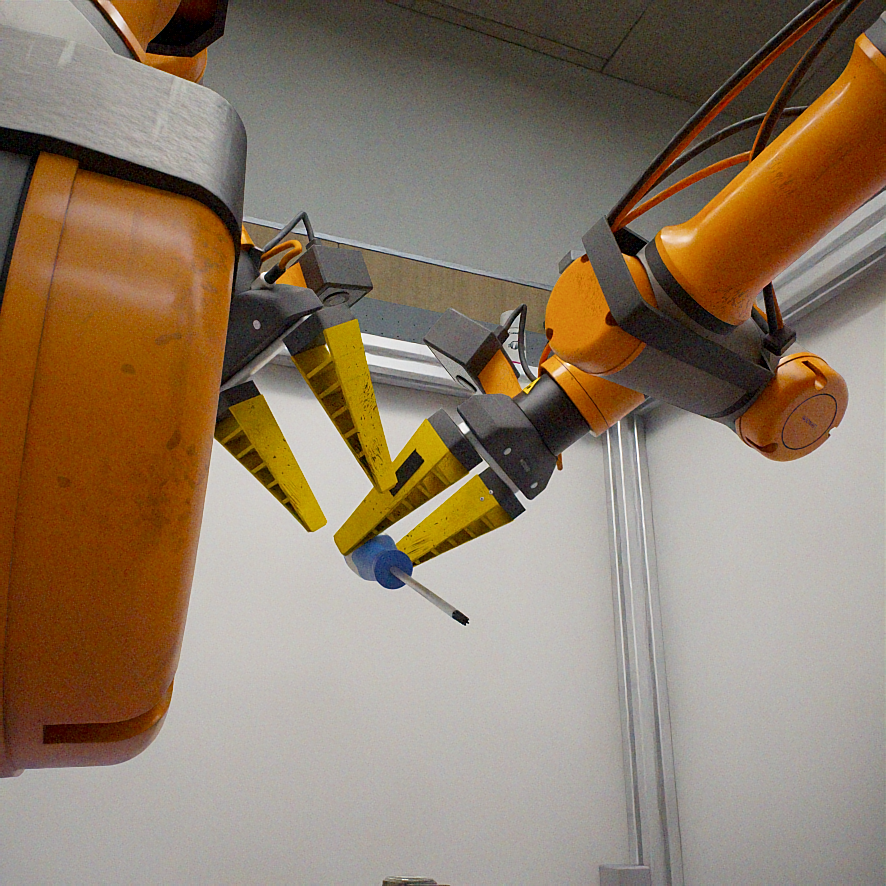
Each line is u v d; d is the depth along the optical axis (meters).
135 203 0.084
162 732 0.773
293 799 0.795
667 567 0.978
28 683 0.082
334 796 0.810
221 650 0.817
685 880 0.872
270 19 2.112
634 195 0.422
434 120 2.197
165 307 0.081
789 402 0.459
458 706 0.887
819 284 0.778
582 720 0.936
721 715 0.859
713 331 0.414
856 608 0.725
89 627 0.081
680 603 0.947
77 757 0.095
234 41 2.047
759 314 0.460
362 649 0.870
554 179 2.284
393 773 0.839
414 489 0.560
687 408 0.475
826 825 0.720
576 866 0.876
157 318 0.080
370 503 0.555
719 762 0.852
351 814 0.810
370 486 0.936
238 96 1.995
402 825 0.825
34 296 0.075
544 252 2.179
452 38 2.328
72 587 0.079
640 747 0.911
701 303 0.402
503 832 0.860
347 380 0.508
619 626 0.981
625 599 0.978
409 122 2.163
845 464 0.759
